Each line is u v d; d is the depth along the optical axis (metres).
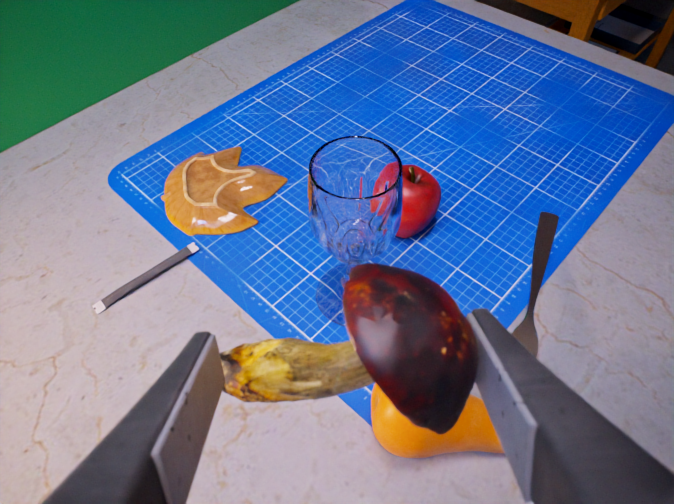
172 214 0.513
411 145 0.585
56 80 0.599
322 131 0.604
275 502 0.352
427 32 0.745
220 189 0.517
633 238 0.494
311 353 0.100
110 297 0.457
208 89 0.668
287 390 0.103
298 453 0.373
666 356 0.415
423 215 0.456
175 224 0.509
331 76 0.676
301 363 0.099
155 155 0.583
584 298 0.452
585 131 0.595
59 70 0.595
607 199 0.525
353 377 0.094
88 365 0.421
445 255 0.483
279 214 0.521
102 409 0.397
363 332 0.080
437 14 0.778
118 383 0.410
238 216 0.504
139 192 0.545
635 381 0.402
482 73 0.675
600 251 0.485
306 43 0.736
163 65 0.698
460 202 0.526
